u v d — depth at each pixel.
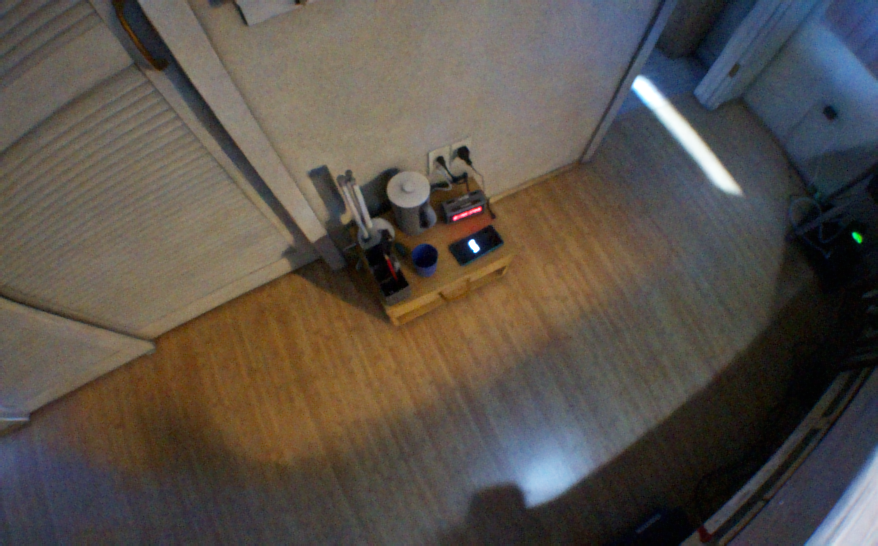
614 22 0.811
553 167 1.472
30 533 0.962
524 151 1.243
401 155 0.962
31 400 1.072
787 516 0.551
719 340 1.246
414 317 1.269
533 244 1.402
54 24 0.346
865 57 0.925
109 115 0.519
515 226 1.431
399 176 0.961
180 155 0.685
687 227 1.421
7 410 1.024
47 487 1.048
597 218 1.439
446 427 1.177
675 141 1.587
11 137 0.421
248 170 0.824
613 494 1.075
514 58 0.806
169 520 1.045
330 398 1.214
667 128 1.616
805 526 0.494
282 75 0.587
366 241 1.087
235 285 1.256
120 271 0.878
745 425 1.124
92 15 0.375
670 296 1.316
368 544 1.041
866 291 1.286
